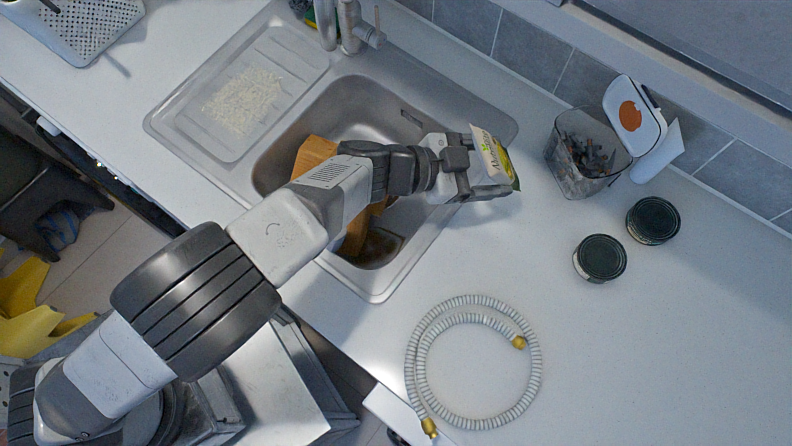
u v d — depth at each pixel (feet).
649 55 1.257
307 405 3.253
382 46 3.359
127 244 6.247
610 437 2.678
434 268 3.011
